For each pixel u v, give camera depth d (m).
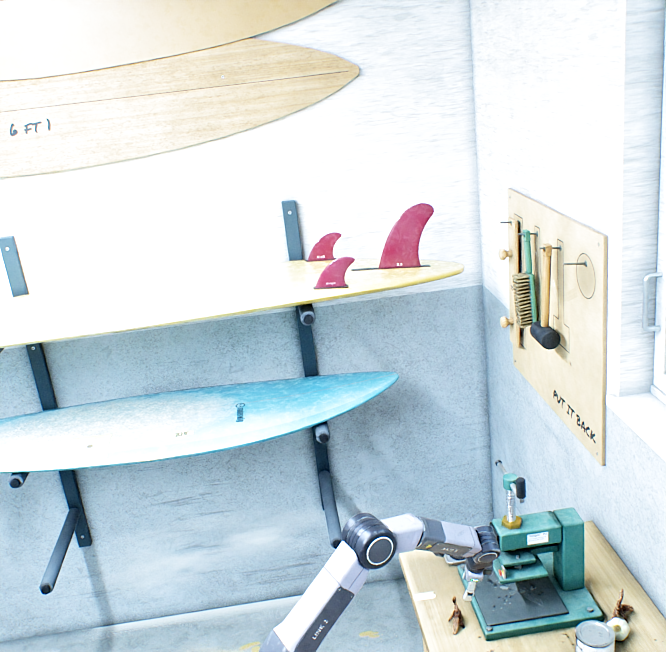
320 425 2.629
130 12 2.568
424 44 2.715
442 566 2.082
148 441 2.572
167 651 3.177
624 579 1.958
